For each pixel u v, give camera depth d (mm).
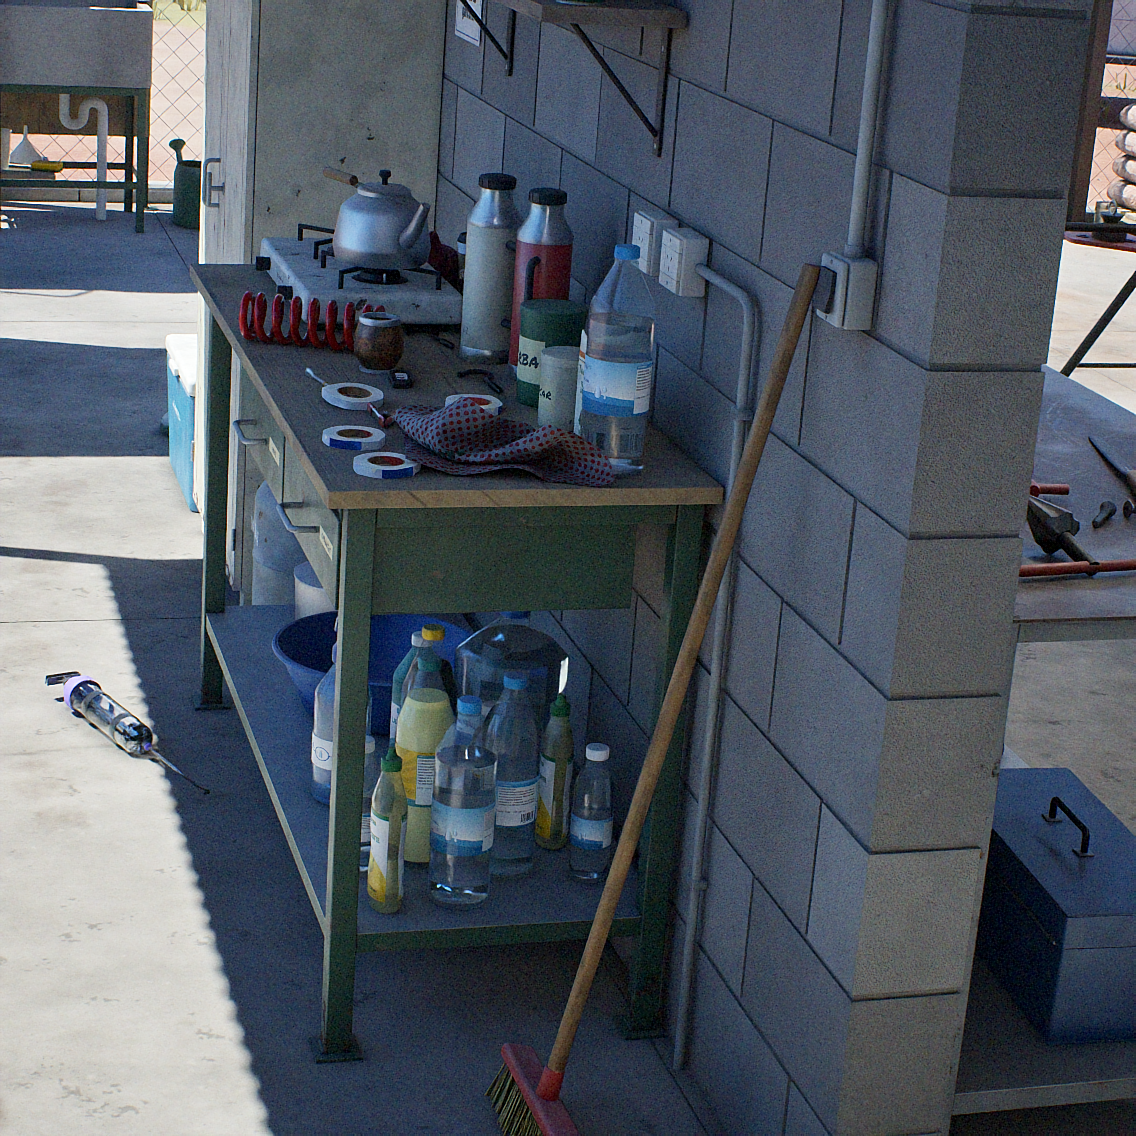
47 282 8463
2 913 3911
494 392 3813
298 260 4346
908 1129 3076
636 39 3745
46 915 3916
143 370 7367
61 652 5049
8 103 9616
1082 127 10969
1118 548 3244
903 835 2927
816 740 3080
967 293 2720
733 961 3398
